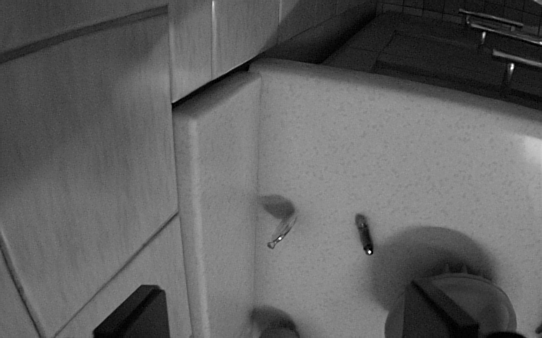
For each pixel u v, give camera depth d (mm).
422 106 246
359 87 258
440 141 251
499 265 271
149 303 107
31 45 113
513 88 380
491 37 761
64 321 150
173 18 183
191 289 263
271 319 384
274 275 355
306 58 453
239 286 328
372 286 322
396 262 303
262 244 344
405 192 276
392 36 595
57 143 133
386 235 296
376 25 646
